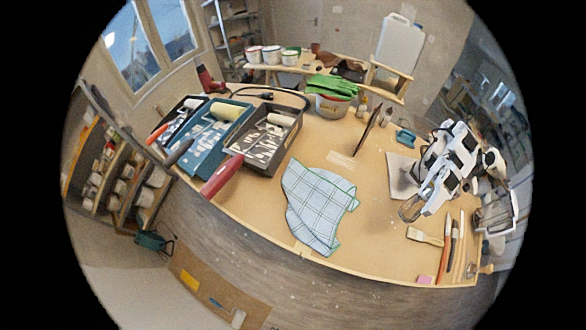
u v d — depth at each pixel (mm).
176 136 398
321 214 324
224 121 503
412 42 322
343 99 388
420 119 1707
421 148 428
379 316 606
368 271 256
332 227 312
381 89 667
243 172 394
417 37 284
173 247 898
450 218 265
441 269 199
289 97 563
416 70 1218
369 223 315
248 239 1006
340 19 1158
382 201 340
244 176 388
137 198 788
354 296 748
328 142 438
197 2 537
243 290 793
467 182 130
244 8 1115
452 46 532
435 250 245
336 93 402
